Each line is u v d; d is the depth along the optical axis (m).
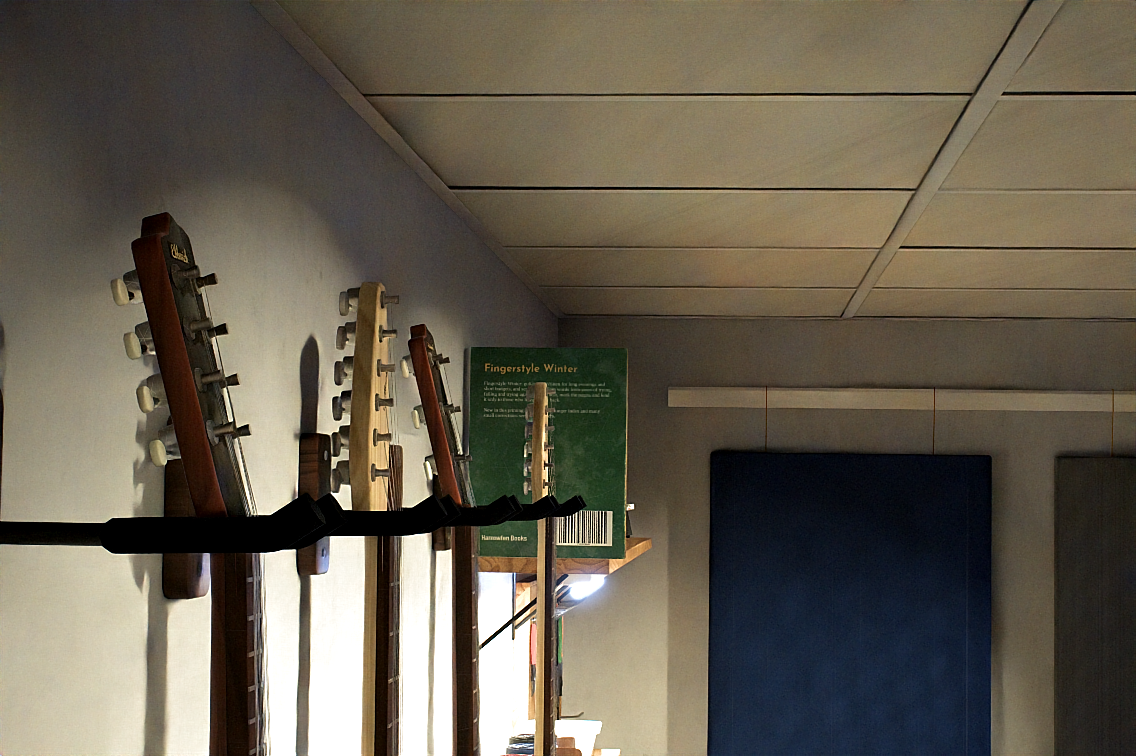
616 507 2.888
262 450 1.679
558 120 2.140
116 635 1.285
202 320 0.978
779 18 1.662
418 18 1.680
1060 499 4.314
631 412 4.451
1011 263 3.360
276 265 1.723
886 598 4.329
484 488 2.905
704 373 4.443
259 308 1.663
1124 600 4.288
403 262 2.384
